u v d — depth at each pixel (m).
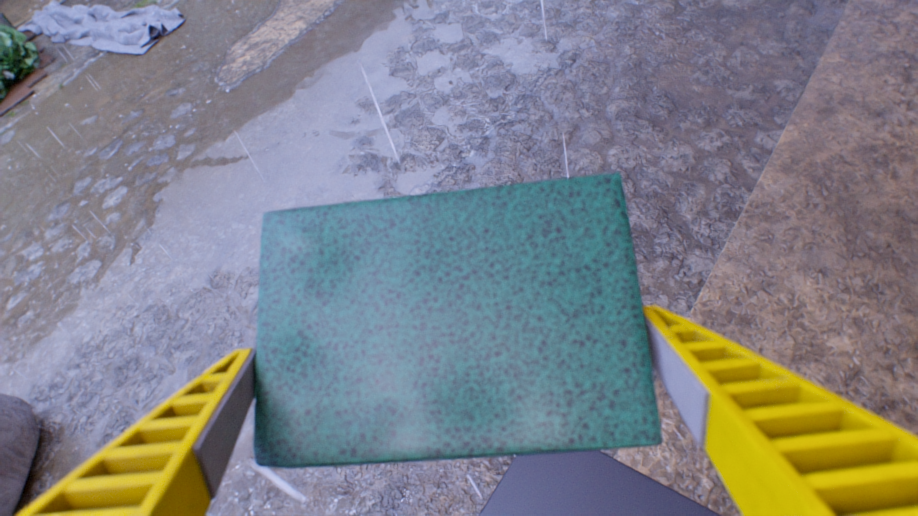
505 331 0.145
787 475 0.091
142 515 0.098
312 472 1.337
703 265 1.440
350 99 2.304
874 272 1.309
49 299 1.968
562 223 0.151
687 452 1.162
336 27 2.742
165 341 1.713
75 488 0.107
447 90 2.194
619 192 0.151
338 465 0.143
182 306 1.781
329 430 0.144
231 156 2.250
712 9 2.127
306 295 0.154
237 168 2.185
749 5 2.078
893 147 1.518
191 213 2.075
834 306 1.281
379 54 2.477
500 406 0.140
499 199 0.155
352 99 2.301
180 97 2.658
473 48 2.332
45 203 2.361
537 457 0.437
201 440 0.119
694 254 1.469
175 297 1.820
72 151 2.586
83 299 1.921
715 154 1.670
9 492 1.394
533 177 1.781
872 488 0.089
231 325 1.694
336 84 2.402
